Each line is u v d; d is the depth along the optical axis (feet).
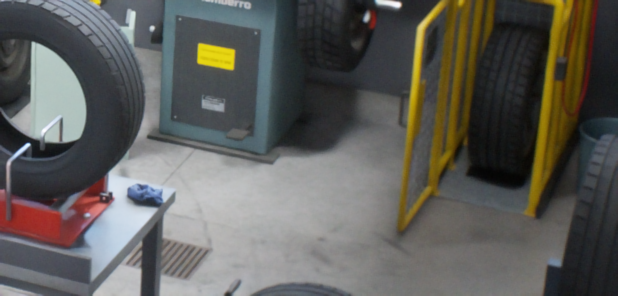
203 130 25.950
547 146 24.741
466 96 25.942
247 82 25.355
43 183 17.501
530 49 24.395
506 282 22.599
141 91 17.204
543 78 25.627
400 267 22.914
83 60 16.814
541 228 23.918
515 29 24.775
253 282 22.521
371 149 26.060
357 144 26.207
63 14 16.828
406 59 27.490
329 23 24.173
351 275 22.712
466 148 26.092
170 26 25.590
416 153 25.957
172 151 25.919
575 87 26.120
